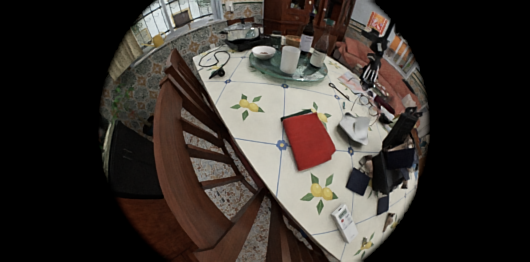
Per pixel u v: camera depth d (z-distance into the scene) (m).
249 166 0.523
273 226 0.208
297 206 0.206
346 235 0.127
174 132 0.159
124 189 0.214
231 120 0.325
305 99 0.375
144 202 0.315
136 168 0.444
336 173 0.243
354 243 0.111
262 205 0.777
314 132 0.279
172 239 0.291
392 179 0.144
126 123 0.641
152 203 0.385
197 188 0.132
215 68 0.488
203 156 0.237
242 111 0.342
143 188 0.414
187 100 0.266
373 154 0.260
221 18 0.826
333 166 0.254
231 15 0.836
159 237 0.211
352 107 0.351
